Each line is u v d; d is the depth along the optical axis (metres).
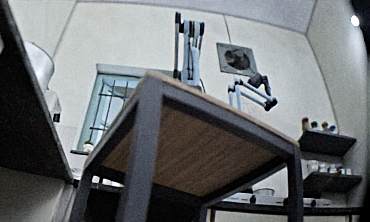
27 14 1.940
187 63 0.857
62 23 2.635
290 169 0.517
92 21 2.698
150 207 1.139
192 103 0.525
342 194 1.146
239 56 1.992
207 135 0.634
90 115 2.232
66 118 2.117
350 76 1.200
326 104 1.579
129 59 2.313
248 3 2.165
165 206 1.085
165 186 0.930
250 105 1.807
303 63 1.864
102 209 1.338
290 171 0.515
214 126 0.597
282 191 1.387
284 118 1.662
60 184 1.128
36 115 0.783
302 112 1.632
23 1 1.854
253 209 0.898
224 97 1.904
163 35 2.396
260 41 2.122
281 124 1.646
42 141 0.904
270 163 0.611
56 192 1.112
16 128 0.883
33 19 2.042
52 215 1.063
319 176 1.139
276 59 1.969
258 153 0.617
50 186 1.132
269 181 1.458
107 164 0.924
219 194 0.822
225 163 0.707
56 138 0.883
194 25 0.863
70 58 2.462
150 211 1.183
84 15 2.781
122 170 0.929
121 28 2.556
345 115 1.298
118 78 2.379
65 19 2.700
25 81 0.669
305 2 1.751
